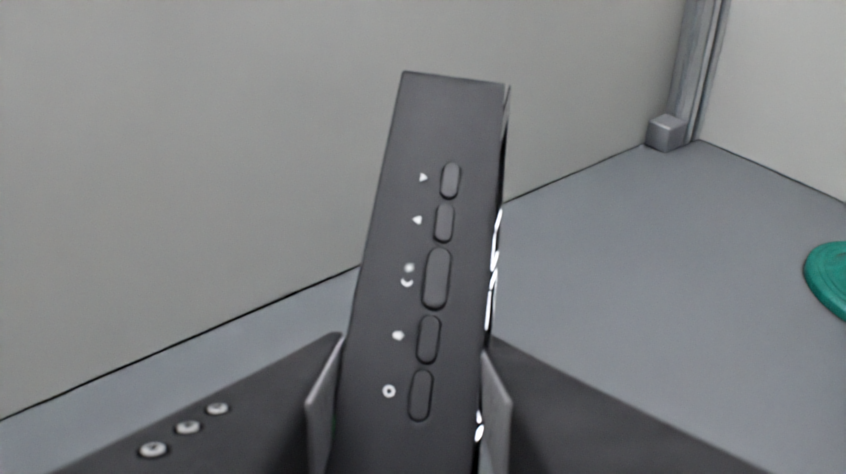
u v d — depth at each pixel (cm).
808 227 40.1
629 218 42.0
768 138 46.9
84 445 26.8
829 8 38.2
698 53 46.8
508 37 36.3
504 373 11.2
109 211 26.6
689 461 6.8
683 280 35.7
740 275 35.8
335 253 36.8
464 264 14.1
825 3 38.3
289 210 33.0
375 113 33.2
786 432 25.6
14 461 25.9
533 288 35.8
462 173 15.4
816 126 42.7
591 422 8.3
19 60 21.1
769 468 24.1
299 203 33.2
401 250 14.2
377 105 33.0
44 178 24.0
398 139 15.9
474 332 13.3
